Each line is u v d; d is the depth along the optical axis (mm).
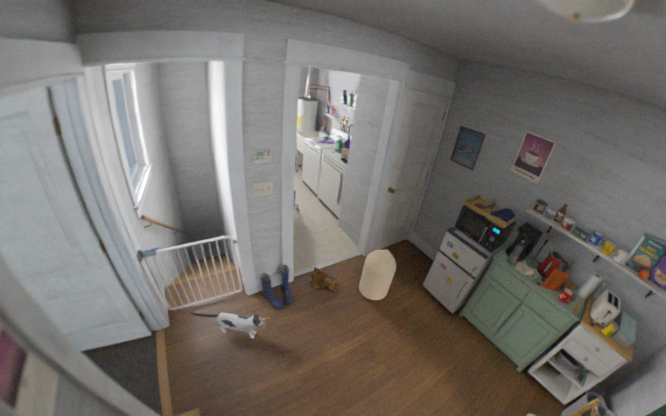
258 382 1574
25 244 851
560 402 1493
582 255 1636
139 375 1356
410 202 3106
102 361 1328
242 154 1606
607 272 1458
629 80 872
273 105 1578
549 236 1880
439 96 2424
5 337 278
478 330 2224
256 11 1206
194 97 3842
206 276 2374
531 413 1447
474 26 1091
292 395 1537
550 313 1551
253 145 1641
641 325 1200
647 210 1173
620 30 494
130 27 890
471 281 2111
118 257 1285
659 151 1052
